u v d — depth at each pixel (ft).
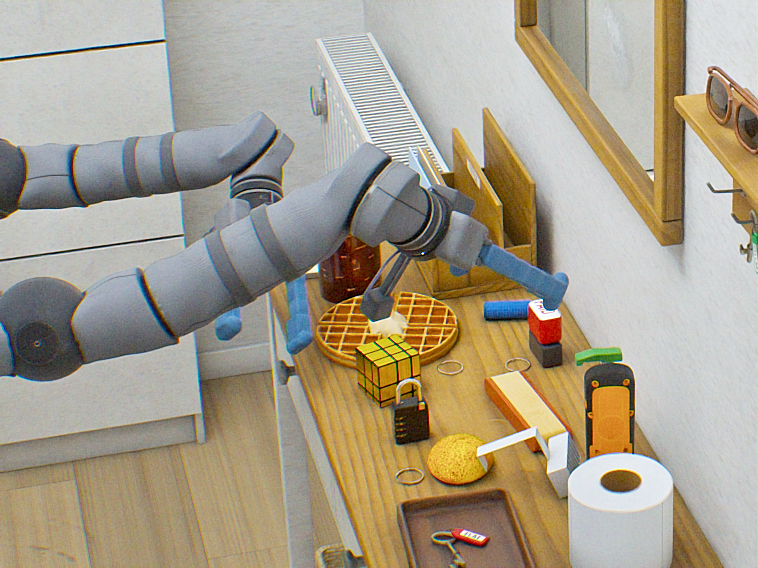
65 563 12.174
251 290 6.829
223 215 8.727
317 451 9.129
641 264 8.272
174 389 13.024
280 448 10.344
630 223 8.342
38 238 12.359
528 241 9.503
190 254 6.814
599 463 7.726
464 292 9.450
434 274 9.366
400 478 8.197
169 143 8.940
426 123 11.915
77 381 12.795
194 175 8.933
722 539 7.748
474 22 10.461
